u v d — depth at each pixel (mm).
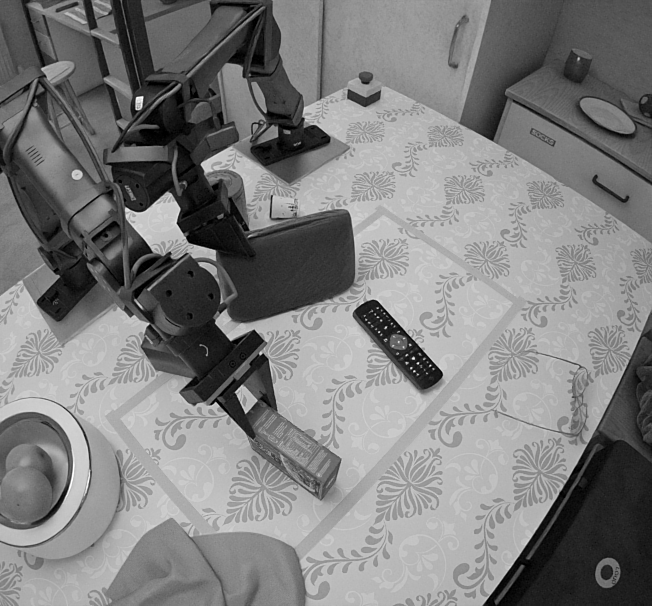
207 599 503
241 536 567
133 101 519
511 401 699
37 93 414
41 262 1917
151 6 1991
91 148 443
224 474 619
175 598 500
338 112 1151
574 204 988
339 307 793
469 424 675
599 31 1211
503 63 1166
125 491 593
